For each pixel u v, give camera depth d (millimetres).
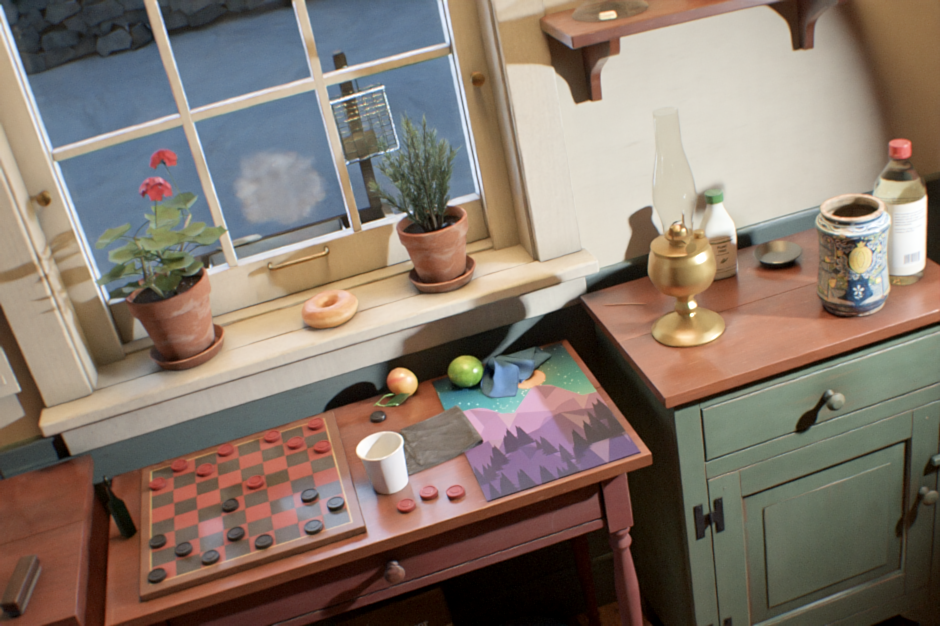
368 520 1661
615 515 1771
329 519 1656
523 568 2317
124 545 1710
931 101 2062
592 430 1761
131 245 1881
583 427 1772
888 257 1814
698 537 1854
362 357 1948
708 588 1924
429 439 1817
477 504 1650
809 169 2056
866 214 1774
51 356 1770
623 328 1872
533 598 2356
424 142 1788
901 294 1811
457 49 1839
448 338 1981
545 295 1998
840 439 1847
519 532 1734
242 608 1647
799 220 2095
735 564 1916
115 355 1917
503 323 2000
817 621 2060
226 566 1598
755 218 2074
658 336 1812
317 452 1818
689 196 2009
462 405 1893
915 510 1993
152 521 1730
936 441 1922
